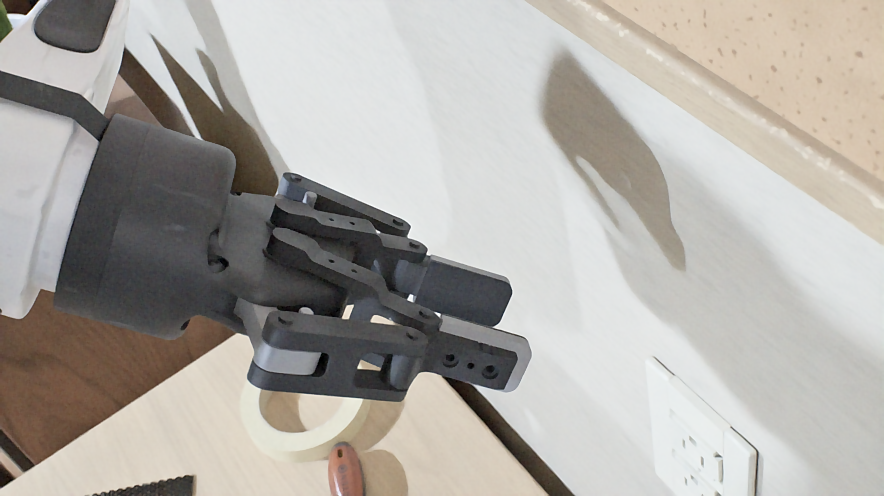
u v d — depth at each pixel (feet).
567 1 1.224
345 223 1.439
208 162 1.291
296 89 2.797
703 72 1.098
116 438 3.021
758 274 1.330
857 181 0.974
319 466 2.841
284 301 1.269
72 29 1.291
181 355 3.895
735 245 1.338
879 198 0.958
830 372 1.315
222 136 4.249
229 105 3.740
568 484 2.706
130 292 1.252
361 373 1.281
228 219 1.364
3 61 1.233
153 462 2.947
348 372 1.235
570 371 2.179
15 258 1.198
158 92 5.132
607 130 1.455
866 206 0.974
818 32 0.929
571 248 1.803
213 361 3.130
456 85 1.830
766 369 1.453
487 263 2.244
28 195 1.184
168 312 1.271
